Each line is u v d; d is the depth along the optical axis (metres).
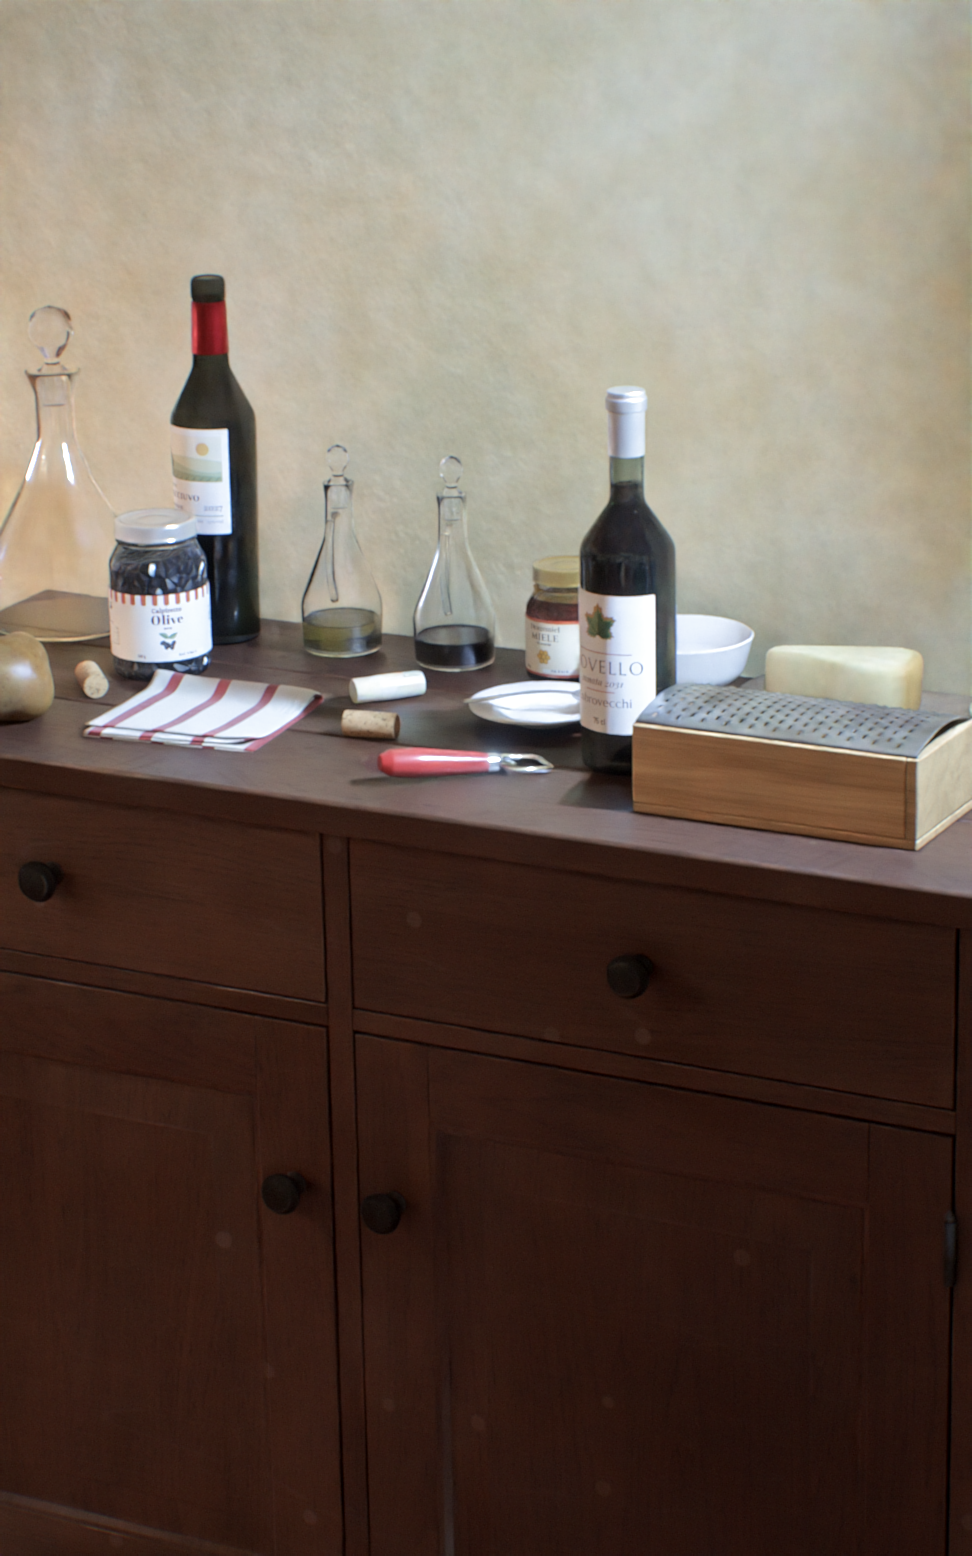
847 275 3.244
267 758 3.165
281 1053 3.166
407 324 3.450
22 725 3.267
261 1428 3.292
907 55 3.168
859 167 3.213
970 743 2.982
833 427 3.287
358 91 3.410
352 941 3.105
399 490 3.500
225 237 3.513
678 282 3.317
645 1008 2.995
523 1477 3.170
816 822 2.943
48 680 3.256
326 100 3.427
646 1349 3.081
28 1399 3.394
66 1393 3.372
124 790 3.143
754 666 3.383
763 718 2.969
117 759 3.170
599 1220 3.069
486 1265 3.131
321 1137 3.171
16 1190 3.337
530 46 3.322
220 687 3.319
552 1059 3.048
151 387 3.593
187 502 3.450
